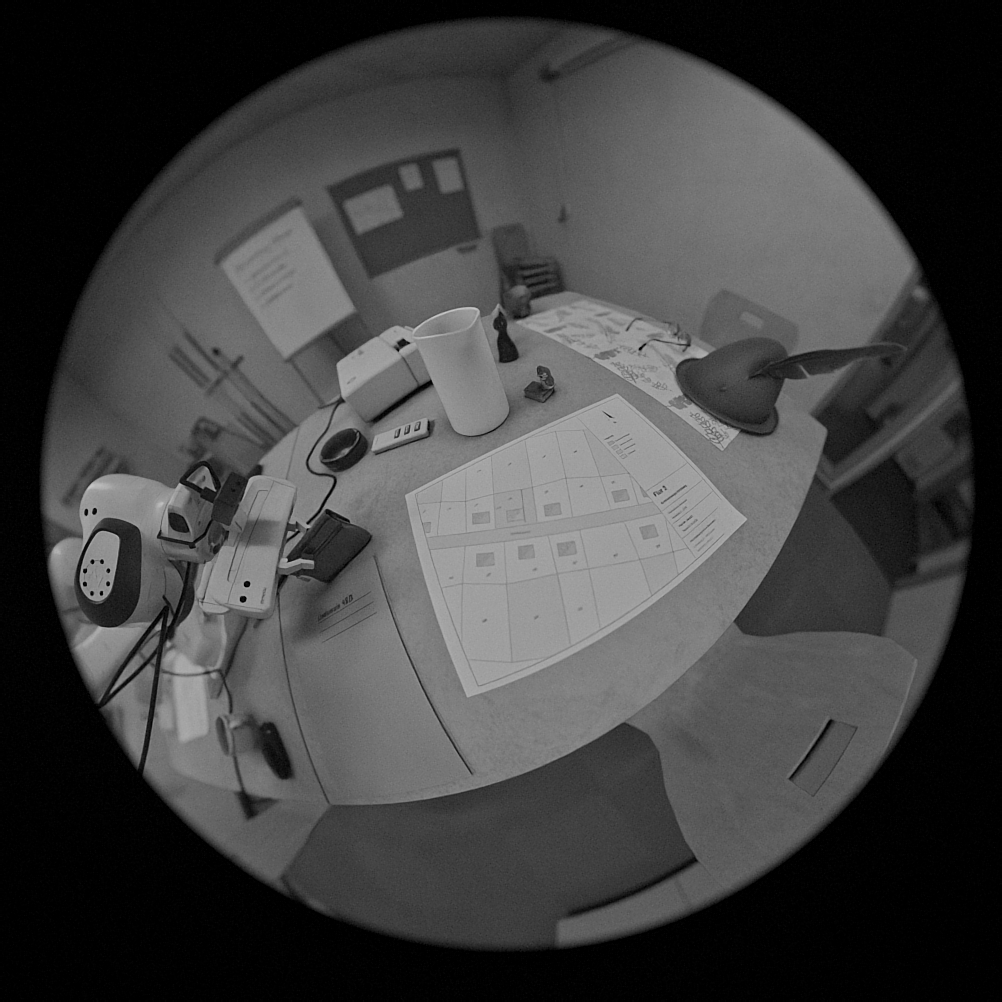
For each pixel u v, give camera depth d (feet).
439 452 1.219
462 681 0.642
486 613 0.762
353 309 3.961
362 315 5.206
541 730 0.514
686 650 0.545
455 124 1.815
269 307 2.817
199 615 0.662
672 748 0.621
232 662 0.707
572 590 0.749
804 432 0.793
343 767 0.433
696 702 0.793
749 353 0.747
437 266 5.175
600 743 1.701
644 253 3.327
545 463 1.047
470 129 2.031
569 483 0.970
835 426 2.753
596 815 1.096
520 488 1.005
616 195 2.629
